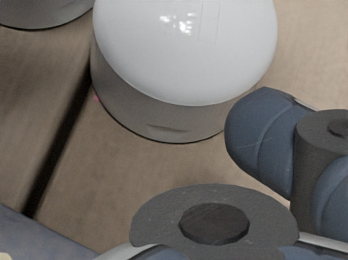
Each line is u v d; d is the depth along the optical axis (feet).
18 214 0.520
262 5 0.639
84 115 0.711
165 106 0.625
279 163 0.388
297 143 0.372
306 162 0.366
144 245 0.214
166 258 0.203
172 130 0.680
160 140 0.702
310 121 0.383
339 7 0.814
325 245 0.215
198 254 0.209
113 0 0.621
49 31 0.741
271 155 0.394
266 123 0.404
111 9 0.618
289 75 0.766
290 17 0.797
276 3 0.802
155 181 0.693
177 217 0.229
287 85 0.760
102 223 0.668
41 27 0.732
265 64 0.635
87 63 0.740
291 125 0.391
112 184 0.685
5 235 0.511
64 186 0.677
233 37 0.609
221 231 0.218
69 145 0.699
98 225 0.667
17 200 0.663
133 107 0.653
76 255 0.513
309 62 0.777
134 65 0.606
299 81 0.765
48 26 0.733
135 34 0.603
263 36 0.630
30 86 0.712
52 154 0.712
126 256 0.207
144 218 0.228
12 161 0.678
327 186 0.344
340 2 0.817
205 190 0.245
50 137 0.698
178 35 0.597
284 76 0.764
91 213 0.670
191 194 0.242
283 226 0.223
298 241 0.215
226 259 0.207
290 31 0.789
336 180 0.341
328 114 0.392
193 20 0.599
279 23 0.791
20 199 0.666
